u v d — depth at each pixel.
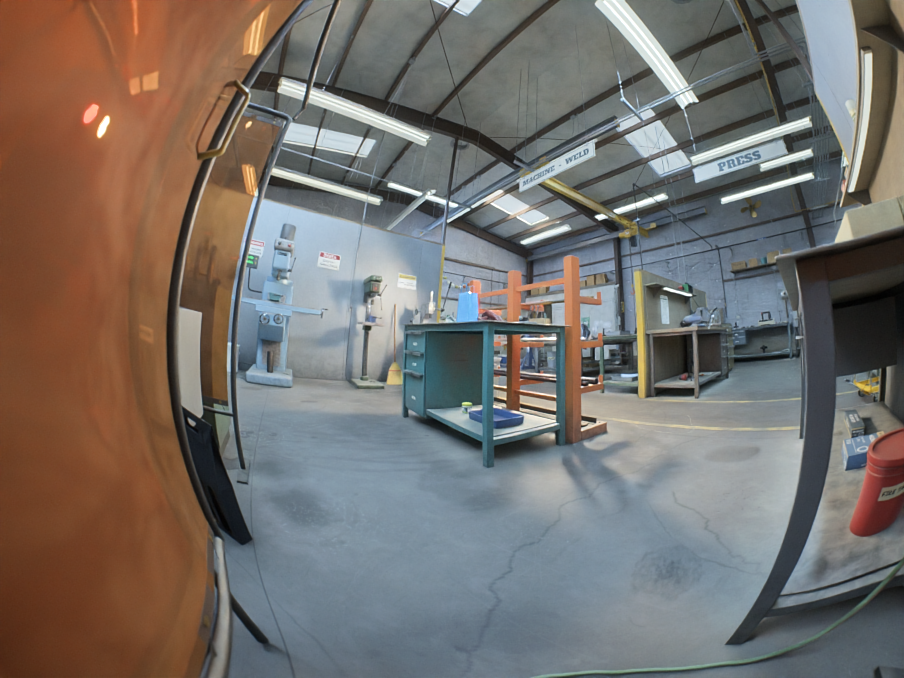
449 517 0.957
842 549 0.196
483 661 0.212
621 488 1.253
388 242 4.999
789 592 0.176
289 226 3.297
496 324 1.833
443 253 5.762
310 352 3.695
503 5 3.817
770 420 1.898
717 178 7.752
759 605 0.184
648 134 6.809
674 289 4.467
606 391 4.379
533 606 0.471
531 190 9.512
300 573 0.327
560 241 12.787
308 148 6.427
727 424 2.059
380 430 1.998
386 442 1.760
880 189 0.989
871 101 0.630
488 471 1.492
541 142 7.433
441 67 4.961
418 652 0.192
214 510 0.273
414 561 0.621
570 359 2.216
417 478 1.291
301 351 3.598
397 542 0.708
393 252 5.035
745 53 4.224
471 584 0.555
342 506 0.842
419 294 5.239
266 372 2.672
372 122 3.863
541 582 0.589
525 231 12.117
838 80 1.128
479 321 1.802
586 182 8.745
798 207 6.579
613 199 9.350
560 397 2.078
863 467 0.508
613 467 1.537
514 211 11.016
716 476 1.206
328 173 7.887
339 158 7.261
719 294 7.844
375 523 0.794
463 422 1.951
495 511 1.048
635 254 10.130
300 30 3.174
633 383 3.932
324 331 3.928
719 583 0.437
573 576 0.617
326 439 1.552
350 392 3.217
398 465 1.415
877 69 0.485
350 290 4.365
